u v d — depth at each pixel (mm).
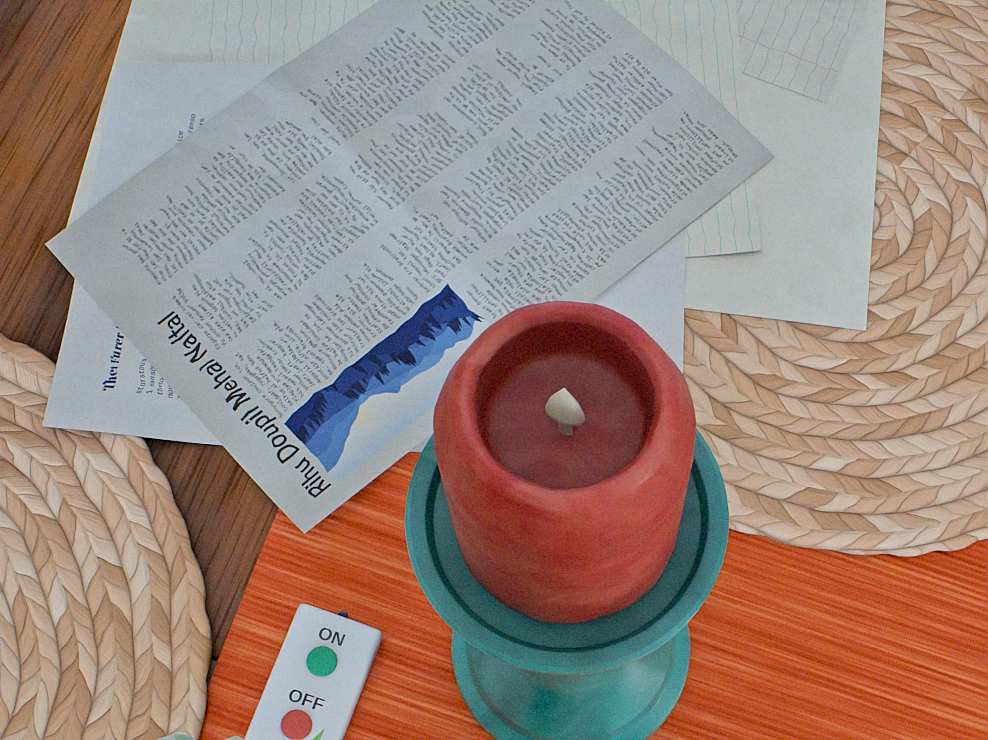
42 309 670
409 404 669
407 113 709
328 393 668
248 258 683
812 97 725
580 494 374
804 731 649
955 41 744
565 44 719
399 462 664
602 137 705
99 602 628
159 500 642
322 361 673
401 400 670
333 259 686
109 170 689
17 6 712
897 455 679
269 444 661
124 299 672
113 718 616
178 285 676
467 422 377
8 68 702
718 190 704
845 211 710
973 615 670
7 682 616
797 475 672
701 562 470
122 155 692
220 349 671
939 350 696
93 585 630
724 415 677
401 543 655
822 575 669
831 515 669
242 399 665
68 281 674
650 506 389
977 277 708
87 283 672
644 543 409
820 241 704
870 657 661
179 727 617
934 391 690
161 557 636
